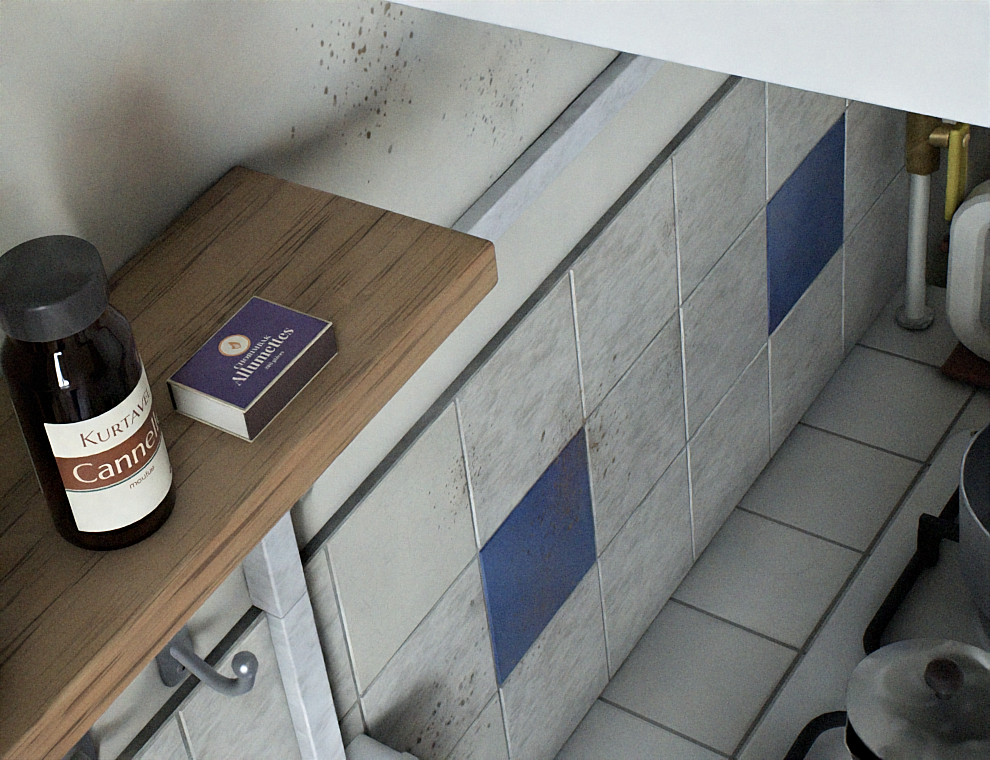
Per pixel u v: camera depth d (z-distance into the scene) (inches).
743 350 51.34
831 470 54.76
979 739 37.51
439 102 36.32
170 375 27.67
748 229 49.27
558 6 25.41
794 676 49.08
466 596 42.34
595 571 47.60
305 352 26.64
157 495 24.84
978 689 38.33
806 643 50.23
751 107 47.23
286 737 37.74
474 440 40.62
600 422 45.43
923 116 53.92
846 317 57.04
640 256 44.62
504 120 38.47
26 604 24.64
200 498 25.53
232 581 35.23
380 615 39.43
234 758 36.40
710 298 48.57
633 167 43.73
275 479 25.66
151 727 34.19
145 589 24.42
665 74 43.68
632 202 43.51
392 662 40.42
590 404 44.72
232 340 27.07
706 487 51.99
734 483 53.58
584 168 41.82
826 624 50.19
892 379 57.12
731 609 51.55
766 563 52.55
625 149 43.15
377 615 39.33
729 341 50.39
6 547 25.54
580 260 42.25
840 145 52.71
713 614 51.53
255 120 31.87
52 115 27.92
